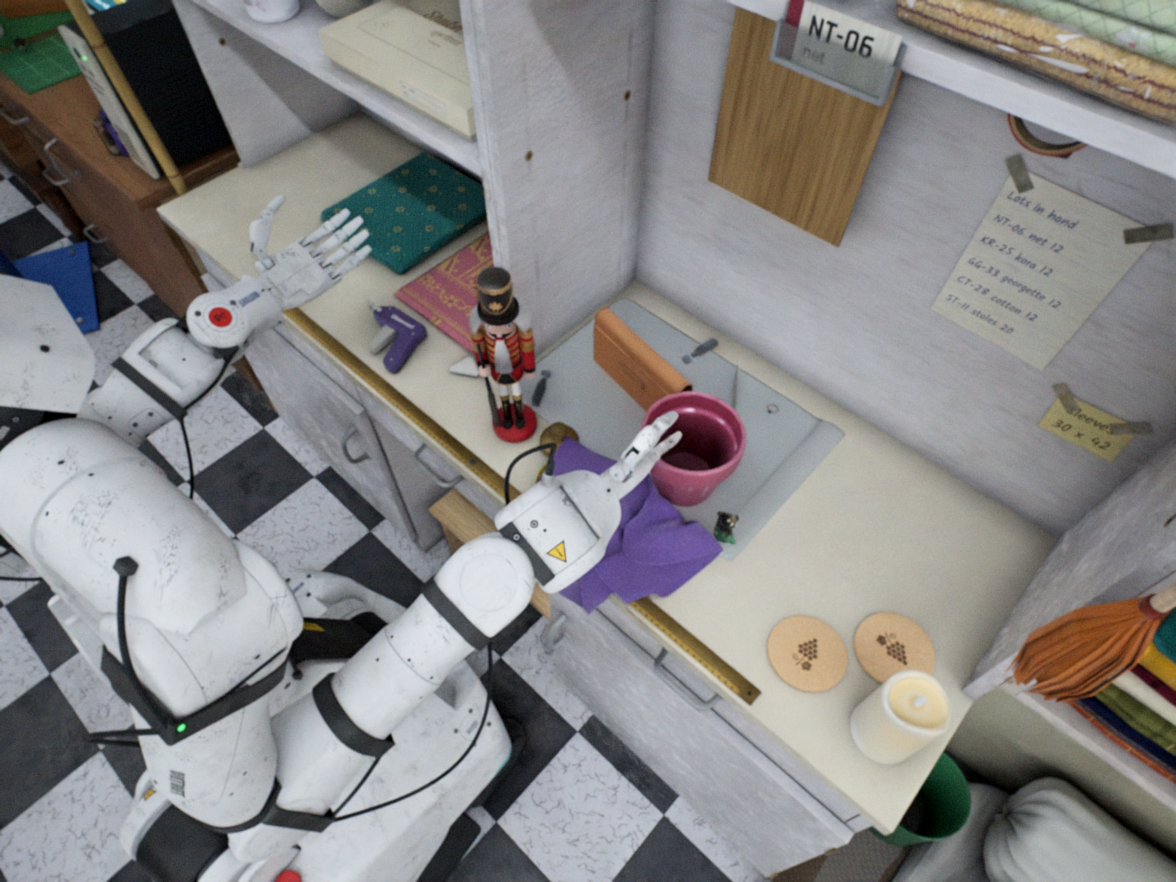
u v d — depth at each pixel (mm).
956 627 958
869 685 915
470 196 1429
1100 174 718
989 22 460
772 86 865
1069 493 970
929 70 492
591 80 937
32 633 1772
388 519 1847
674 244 1203
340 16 1139
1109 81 435
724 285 1181
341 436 1618
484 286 885
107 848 1510
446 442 1127
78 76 1814
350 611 1318
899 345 1014
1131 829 1333
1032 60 456
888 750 824
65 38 1371
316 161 1542
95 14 1391
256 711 563
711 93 972
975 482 1071
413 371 1211
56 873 1485
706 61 947
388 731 704
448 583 682
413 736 1268
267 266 1033
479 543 686
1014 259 827
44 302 558
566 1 830
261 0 1114
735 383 1172
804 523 1046
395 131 1598
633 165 1118
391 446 1511
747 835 1313
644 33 962
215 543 518
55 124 1695
